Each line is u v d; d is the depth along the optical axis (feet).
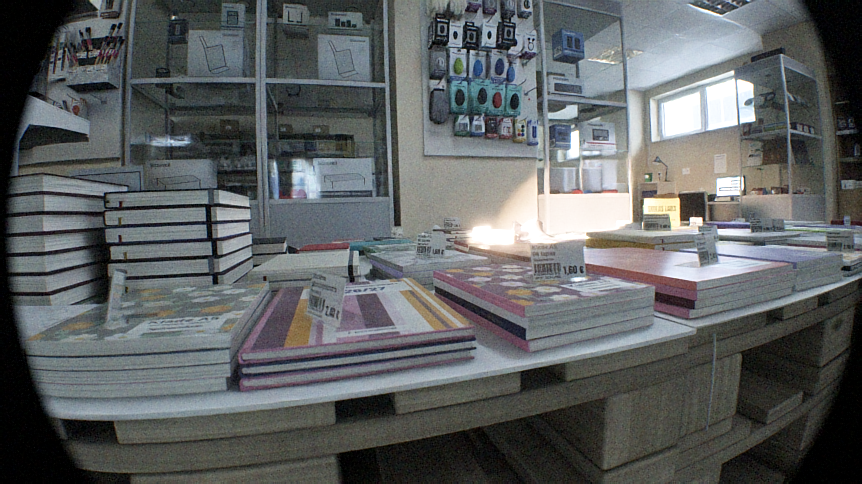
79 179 1.345
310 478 0.792
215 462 0.738
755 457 1.780
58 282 1.191
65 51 5.271
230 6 6.894
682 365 1.111
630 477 1.073
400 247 2.992
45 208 1.120
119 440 0.679
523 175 8.186
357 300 1.269
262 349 0.811
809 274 1.488
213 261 1.553
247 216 2.152
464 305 1.339
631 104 22.521
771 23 12.747
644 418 1.083
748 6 11.798
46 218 1.132
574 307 1.027
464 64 7.368
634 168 22.749
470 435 2.139
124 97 6.010
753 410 1.437
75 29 5.418
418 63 7.408
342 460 2.767
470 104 7.468
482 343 1.069
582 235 5.060
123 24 5.754
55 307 1.069
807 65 12.196
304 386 0.819
